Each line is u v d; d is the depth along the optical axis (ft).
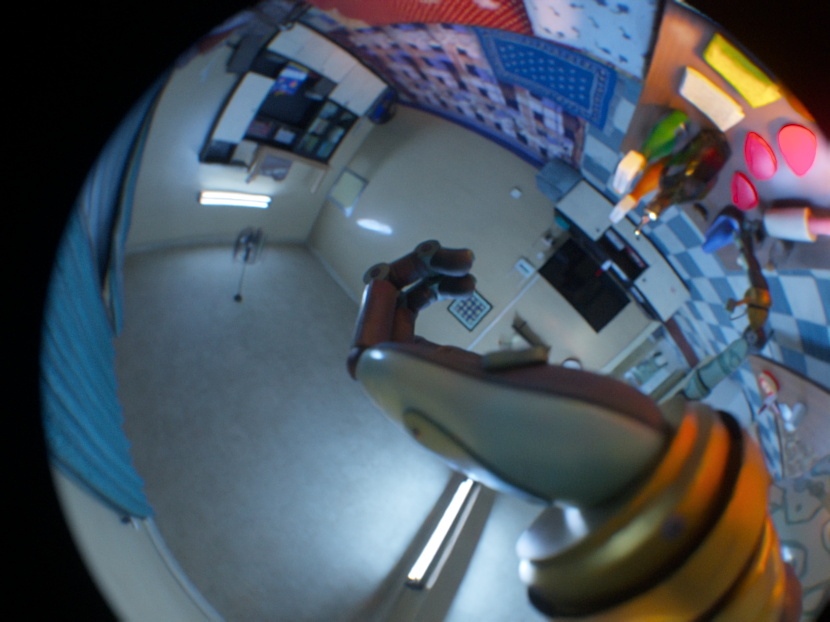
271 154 4.879
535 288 8.713
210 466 3.158
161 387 2.797
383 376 0.196
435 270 0.318
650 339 12.849
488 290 9.350
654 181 0.992
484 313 9.676
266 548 3.064
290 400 5.937
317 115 4.839
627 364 14.090
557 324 8.851
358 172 9.309
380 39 1.993
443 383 0.174
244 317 6.115
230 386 4.636
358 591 3.708
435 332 10.709
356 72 3.846
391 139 8.182
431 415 0.172
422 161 8.257
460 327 10.241
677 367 13.964
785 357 2.287
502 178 7.619
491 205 8.162
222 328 5.208
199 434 3.295
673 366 14.961
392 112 7.532
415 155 8.227
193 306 4.506
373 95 5.511
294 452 5.107
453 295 0.341
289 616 2.276
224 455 3.594
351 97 4.991
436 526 6.329
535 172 7.128
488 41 1.668
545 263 7.699
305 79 3.174
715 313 4.905
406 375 0.185
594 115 2.675
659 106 0.512
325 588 3.300
